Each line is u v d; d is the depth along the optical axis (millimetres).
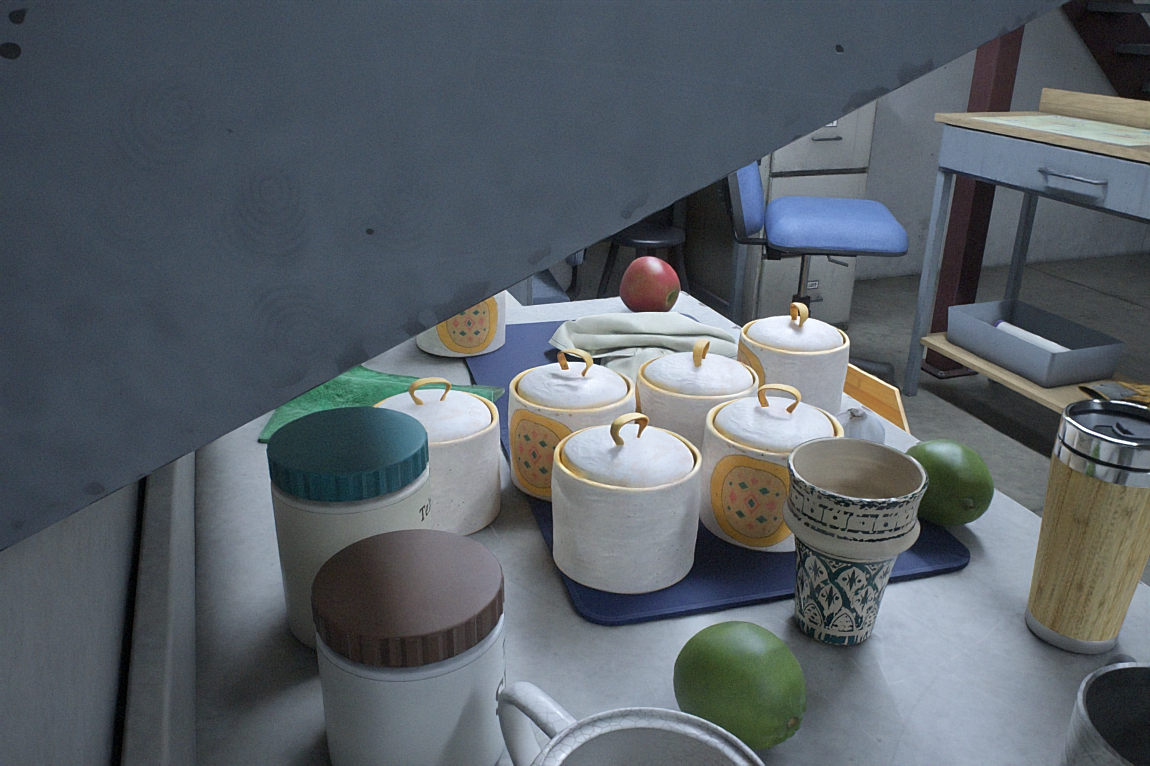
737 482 634
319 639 433
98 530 416
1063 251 5049
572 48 137
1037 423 3092
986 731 496
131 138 120
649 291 1073
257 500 706
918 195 4561
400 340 144
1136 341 3874
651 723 388
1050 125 2724
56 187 119
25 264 121
